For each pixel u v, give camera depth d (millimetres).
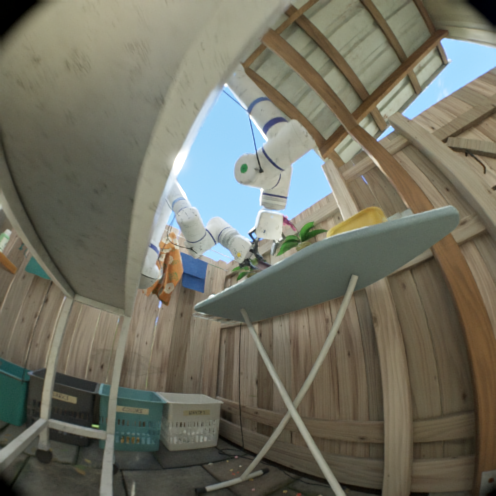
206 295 1721
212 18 54
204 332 1552
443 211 312
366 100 1052
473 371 262
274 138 449
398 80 834
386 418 401
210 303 819
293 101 1121
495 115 312
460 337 391
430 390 399
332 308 888
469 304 342
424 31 524
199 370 1360
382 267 519
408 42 656
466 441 200
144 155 163
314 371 525
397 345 492
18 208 177
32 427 212
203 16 63
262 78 937
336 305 877
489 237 380
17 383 365
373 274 560
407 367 478
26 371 524
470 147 440
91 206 217
